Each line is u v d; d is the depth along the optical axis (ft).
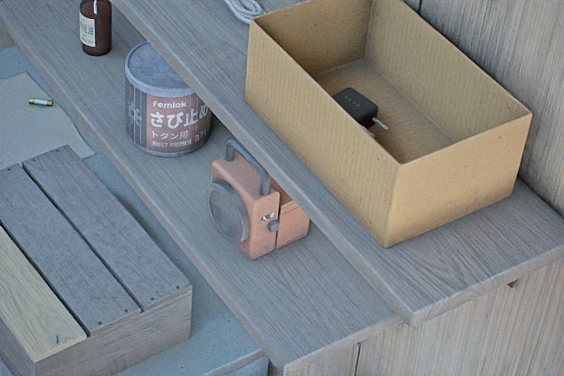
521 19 4.015
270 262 5.277
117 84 6.020
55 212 6.286
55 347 5.692
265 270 5.243
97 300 5.903
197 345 6.227
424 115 4.431
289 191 4.192
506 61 4.142
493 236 4.048
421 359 5.180
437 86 4.325
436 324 5.002
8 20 6.311
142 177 5.584
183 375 6.091
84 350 5.820
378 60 4.569
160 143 5.631
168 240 6.712
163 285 5.996
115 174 7.040
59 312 5.836
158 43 4.667
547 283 4.336
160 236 6.729
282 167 4.209
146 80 5.492
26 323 5.777
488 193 4.099
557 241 4.052
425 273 3.914
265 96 4.294
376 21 4.501
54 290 5.964
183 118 5.555
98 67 6.100
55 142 7.186
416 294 3.851
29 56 6.184
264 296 5.142
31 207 6.299
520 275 4.003
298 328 5.036
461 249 3.998
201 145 5.738
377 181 3.879
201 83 4.490
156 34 4.671
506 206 4.150
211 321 6.340
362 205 3.997
